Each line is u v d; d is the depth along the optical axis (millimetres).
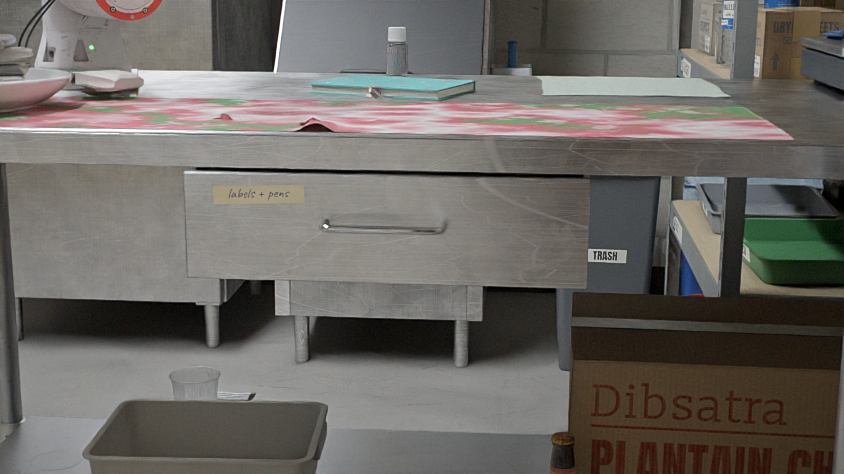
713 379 1744
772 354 1785
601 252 3338
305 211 1508
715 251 2656
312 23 3346
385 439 2288
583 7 4020
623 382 1761
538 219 1486
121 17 1827
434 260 1508
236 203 1513
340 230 1468
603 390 1767
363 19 3342
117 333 3757
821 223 2712
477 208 1490
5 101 1626
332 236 1512
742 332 1884
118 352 3579
